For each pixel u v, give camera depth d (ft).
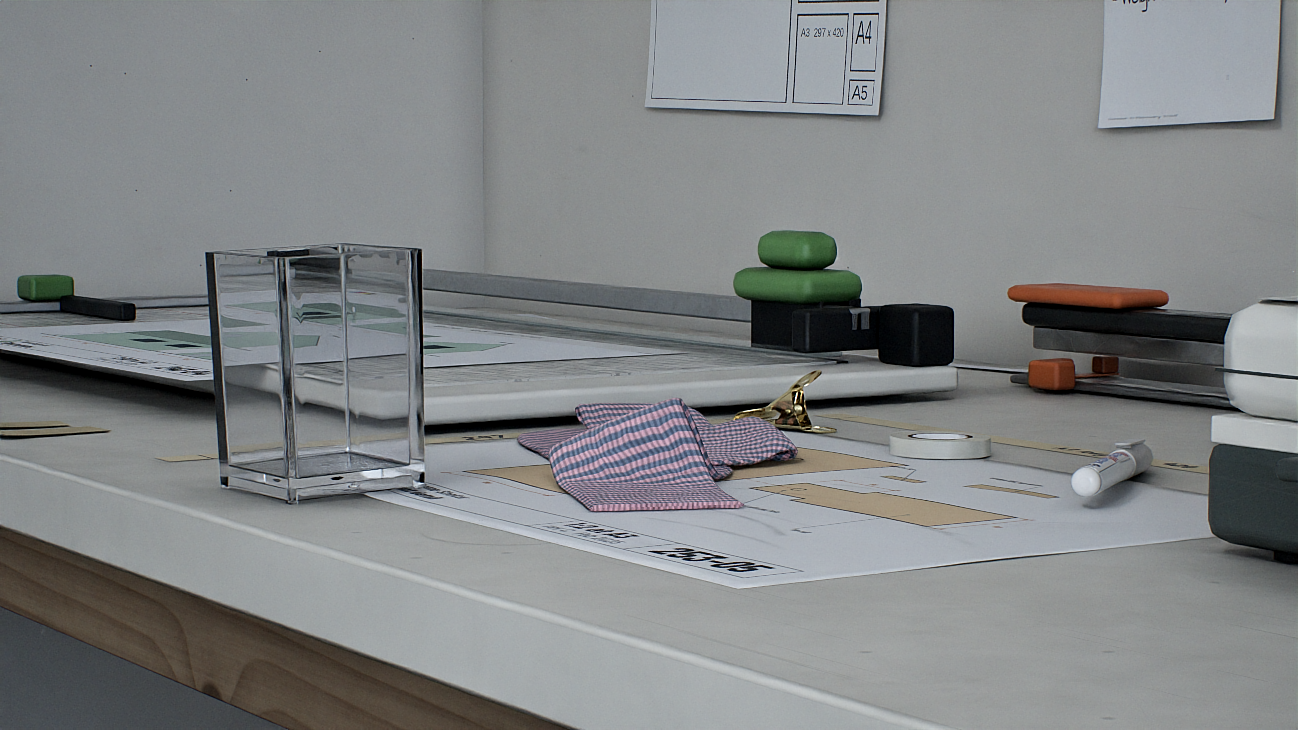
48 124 7.074
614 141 7.175
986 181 5.915
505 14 7.622
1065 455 4.225
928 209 6.087
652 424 3.837
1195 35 5.346
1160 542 3.333
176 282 7.296
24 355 5.838
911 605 2.897
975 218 5.952
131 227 7.216
